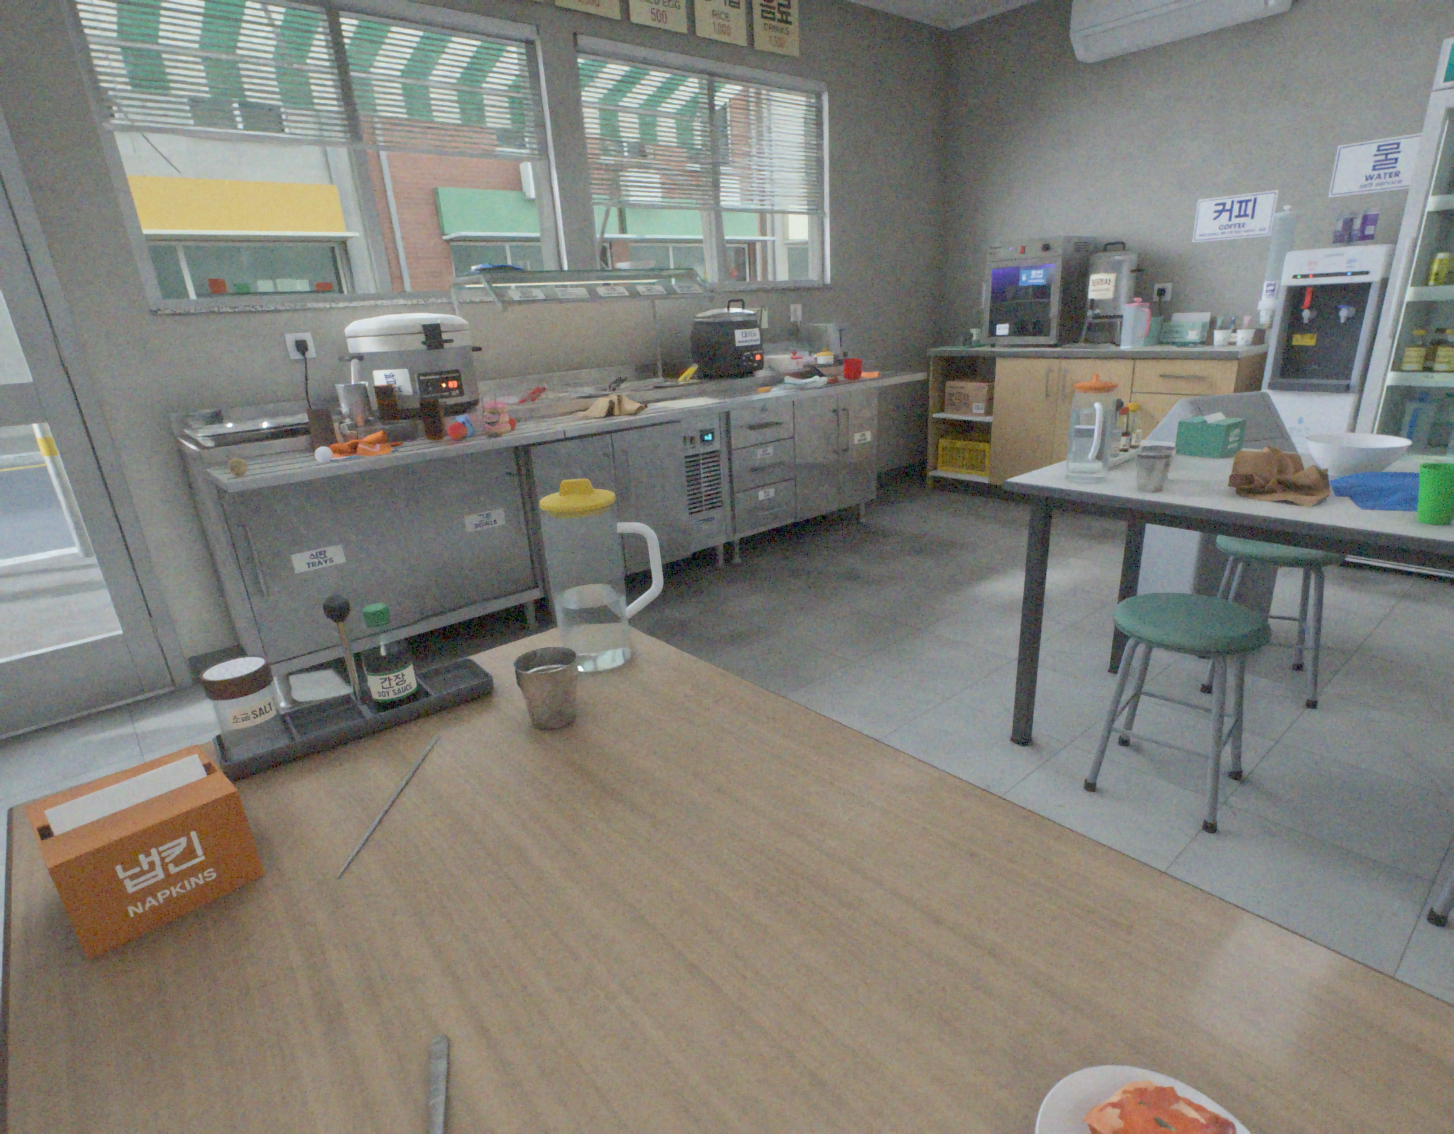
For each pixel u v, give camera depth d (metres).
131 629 2.752
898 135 4.674
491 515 3.004
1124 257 4.072
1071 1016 0.517
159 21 2.447
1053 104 4.429
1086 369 4.170
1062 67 4.343
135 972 0.596
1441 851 1.728
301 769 0.860
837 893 0.636
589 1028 0.528
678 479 3.458
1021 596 3.300
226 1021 0.549
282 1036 0.535
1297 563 2.205
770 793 0.771
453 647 3.108
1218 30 3.781
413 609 2.864
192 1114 0.485
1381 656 2.614
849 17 4.221
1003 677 2.617
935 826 0.710
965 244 5.053
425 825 0.752
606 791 0.789
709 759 0.835
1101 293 4.159
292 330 2.855
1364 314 3.359
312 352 2.905
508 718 0.944
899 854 0.676
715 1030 0.522
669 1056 0.505
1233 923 0.584
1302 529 1.531
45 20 2.270
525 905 0.642
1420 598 3.055
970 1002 0.532
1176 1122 0.399
